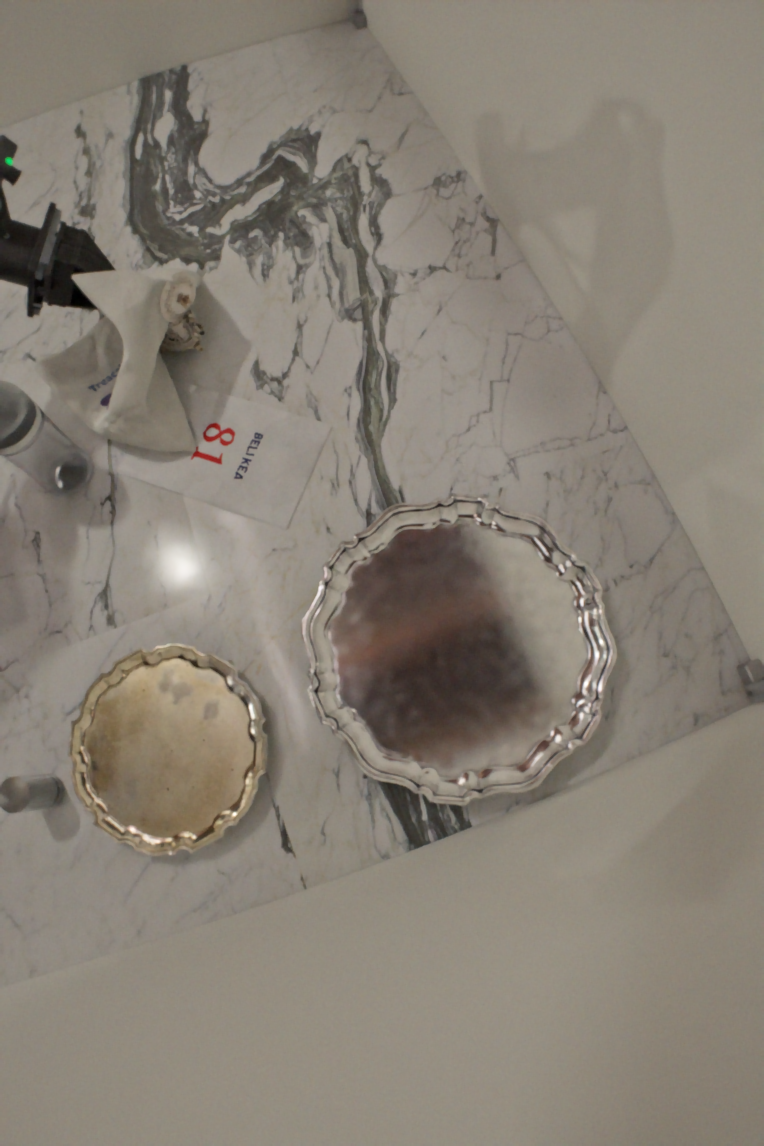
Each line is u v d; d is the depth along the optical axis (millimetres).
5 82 775
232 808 524
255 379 669
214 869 528
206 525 622
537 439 634
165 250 733
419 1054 171
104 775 538
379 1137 136
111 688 560
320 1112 156
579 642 552
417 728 537
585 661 547
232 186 761
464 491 620
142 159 788
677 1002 146
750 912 176
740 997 136
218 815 523
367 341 677
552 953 209
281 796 544
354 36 852
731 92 340
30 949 511
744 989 139
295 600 595
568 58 471
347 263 712
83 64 795
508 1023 171
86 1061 253
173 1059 228
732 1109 102
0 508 640
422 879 403
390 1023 200
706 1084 112
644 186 456
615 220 511
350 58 835
